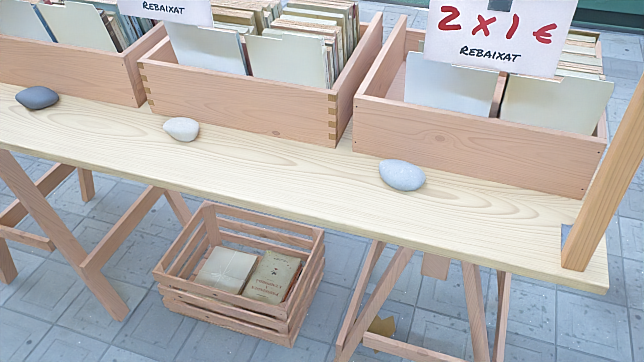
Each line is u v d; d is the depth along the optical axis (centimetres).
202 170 92.8
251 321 140.9
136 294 160.5
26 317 155.1
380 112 88.0
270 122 97.6
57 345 147.9
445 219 82.8
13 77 113.9
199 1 68.0
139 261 170.3
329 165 93.2
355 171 91.9
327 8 96.8
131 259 171.0
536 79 74.3
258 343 147.7
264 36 91.5
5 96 112.3
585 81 71.8
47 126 103.7
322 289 160.7
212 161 94.7
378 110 87.8
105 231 180.6
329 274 164.9
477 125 83.0
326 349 145.4
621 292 157.9
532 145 81.8
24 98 106.1
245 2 101.1
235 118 99.8
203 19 69.6
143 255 172.1
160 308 156.6
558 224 81.6
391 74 109.0
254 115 97.7
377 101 86.9
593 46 87.7
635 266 165.1
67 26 99.8
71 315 155.3
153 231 180.1
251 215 158.4
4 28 106.4
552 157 82.0
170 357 144.5
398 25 107.7
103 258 145.2
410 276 163.9
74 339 149.2
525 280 161.8
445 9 57.9
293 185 89.4
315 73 88.1
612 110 229.2
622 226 177.9
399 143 90.8
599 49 98.6
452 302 156.3
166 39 104.9
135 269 167.8
